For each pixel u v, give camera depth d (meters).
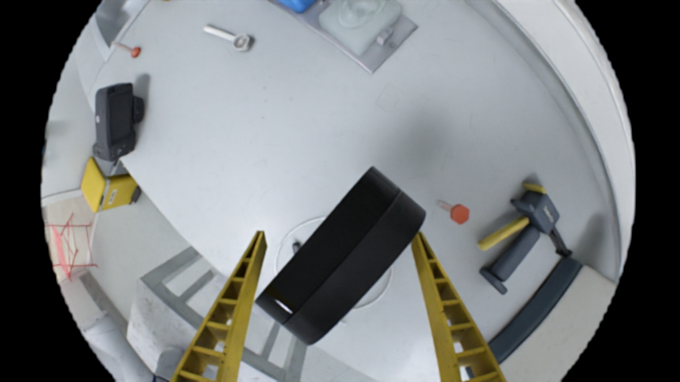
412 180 0.361
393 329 0.387
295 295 0.112
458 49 0.339
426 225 0.367
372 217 0.115
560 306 0.286
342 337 0.391
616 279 0.346
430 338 0.387
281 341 1.377
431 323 0.096
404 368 0.396
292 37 0.345
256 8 0.341
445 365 0.074
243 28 0.345
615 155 0.216
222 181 0.370
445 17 0.334
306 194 0.368
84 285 1.232
